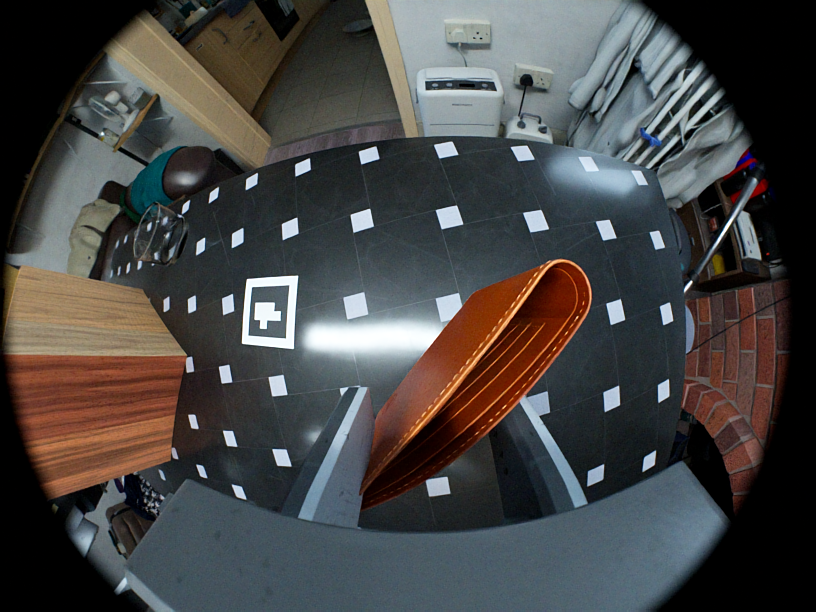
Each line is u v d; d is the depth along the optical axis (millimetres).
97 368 122
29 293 72
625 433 150
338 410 75
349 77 1240
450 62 615
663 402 142
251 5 680
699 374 511
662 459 133
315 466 50
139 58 283
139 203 656
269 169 244
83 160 468
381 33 492
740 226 318
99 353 125
